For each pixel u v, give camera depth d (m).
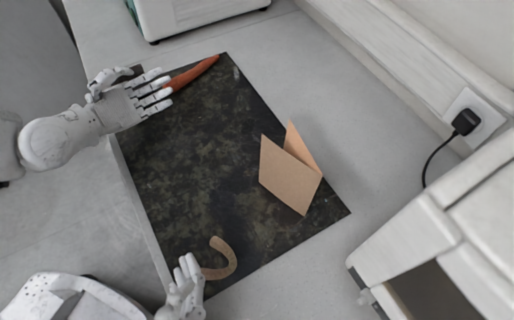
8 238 1.359
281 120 0.632
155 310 1.227
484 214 0.227
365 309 0.442
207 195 0.531
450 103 0.524
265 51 0.749
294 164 0.413
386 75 0.689
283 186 0.485
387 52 0.604
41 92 1.229
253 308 0.439
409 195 0.546
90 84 0.481
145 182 0.541
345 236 0.502
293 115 0.640
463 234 0.224
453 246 0.220
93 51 0.736
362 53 0.726
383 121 0.638
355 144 0.604
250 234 0.495
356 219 0.518
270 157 0.448
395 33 0.566
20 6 0.982
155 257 0.474
